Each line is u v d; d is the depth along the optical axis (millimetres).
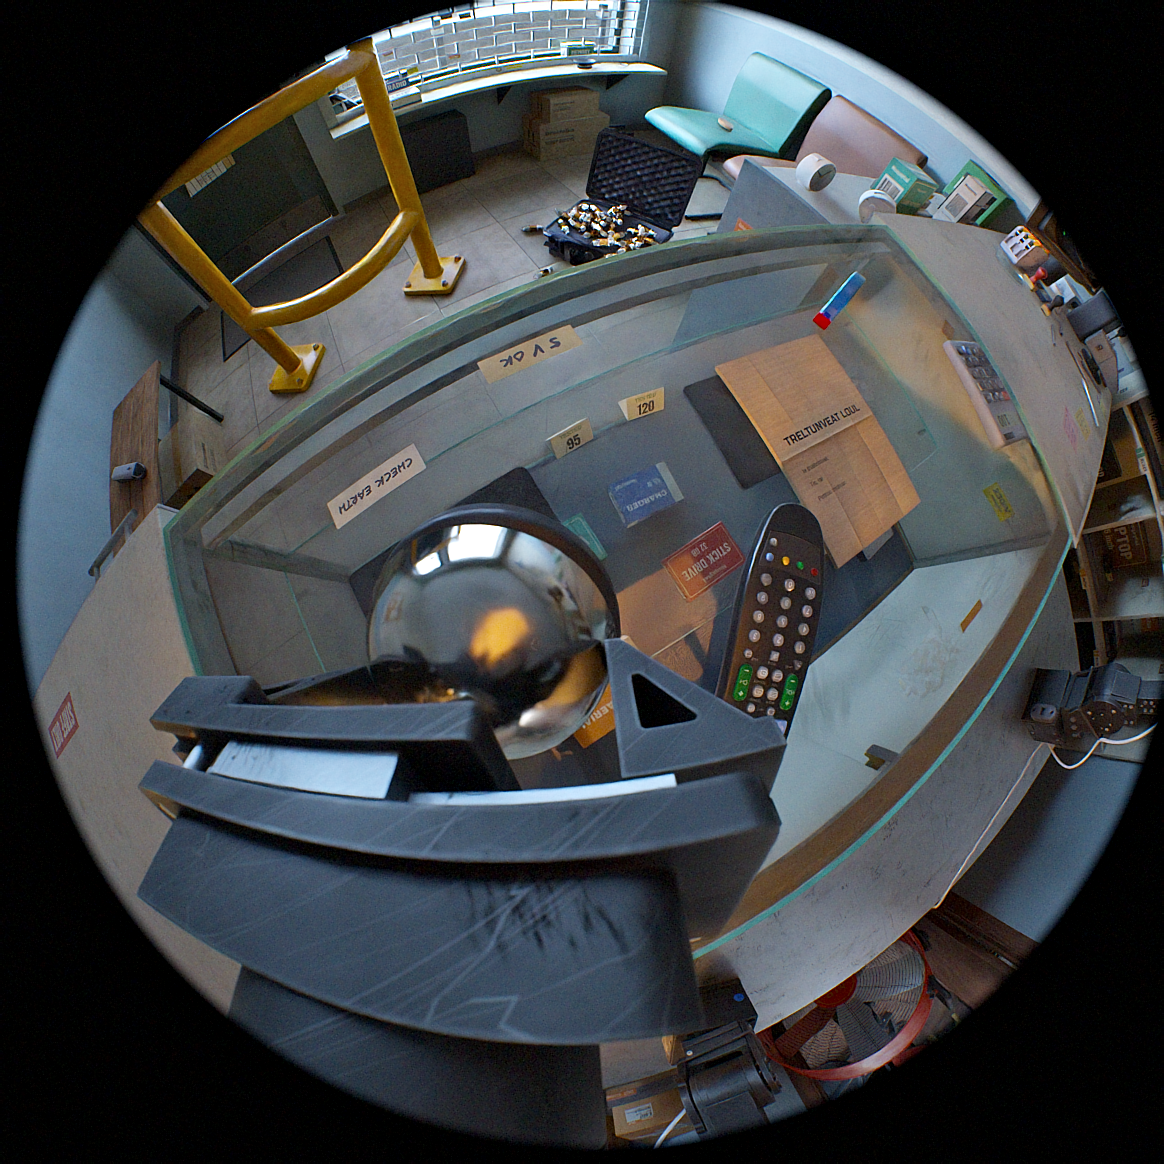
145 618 211
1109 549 702
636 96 1292
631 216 1266
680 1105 436
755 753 65
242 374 1198
